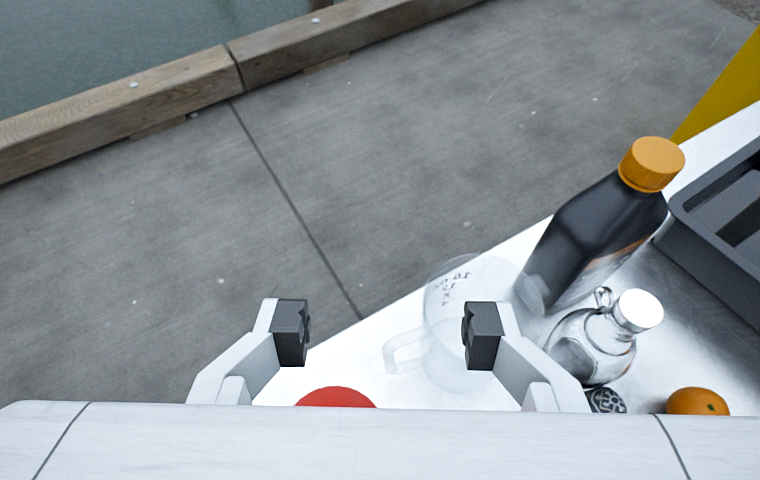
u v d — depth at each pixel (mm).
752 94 1200
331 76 1986
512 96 1878
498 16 2190
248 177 1685
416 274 1441
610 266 417
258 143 1778
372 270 1454
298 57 1888
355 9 1929
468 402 448
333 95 1918
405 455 93
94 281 1465
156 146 1788
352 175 1674
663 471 89
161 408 104
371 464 91
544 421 99
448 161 1696
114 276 1473
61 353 1337
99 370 1305
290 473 90
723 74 1240
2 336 1372
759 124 638
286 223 1565
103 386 1280
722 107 1281
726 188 567
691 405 398
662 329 481
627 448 93
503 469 90
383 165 1695
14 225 1599
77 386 1282
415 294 513
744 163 526
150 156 1759
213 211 1604
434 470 90
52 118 1617
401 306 506
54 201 1652
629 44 2040
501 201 1587
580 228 367
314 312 1382
